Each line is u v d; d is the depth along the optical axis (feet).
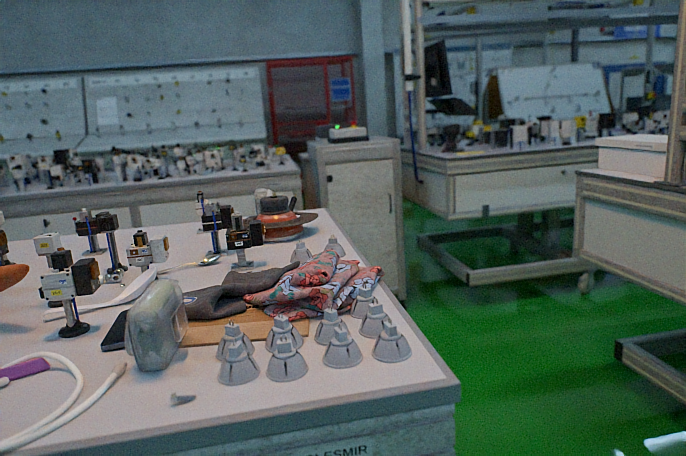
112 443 1.493
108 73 22.793
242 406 1.621
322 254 2.791
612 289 9.517
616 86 27.551
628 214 5.047
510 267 8.987
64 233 7.541
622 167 5.352
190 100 16.690
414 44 9.147
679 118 4.287
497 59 25.367
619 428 5.583
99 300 2.725
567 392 6.330
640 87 27.831
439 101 9.531
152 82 16.553
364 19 22.663
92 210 7.553
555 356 7.226
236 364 1.762
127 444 1.502
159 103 16.527
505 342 7.752
